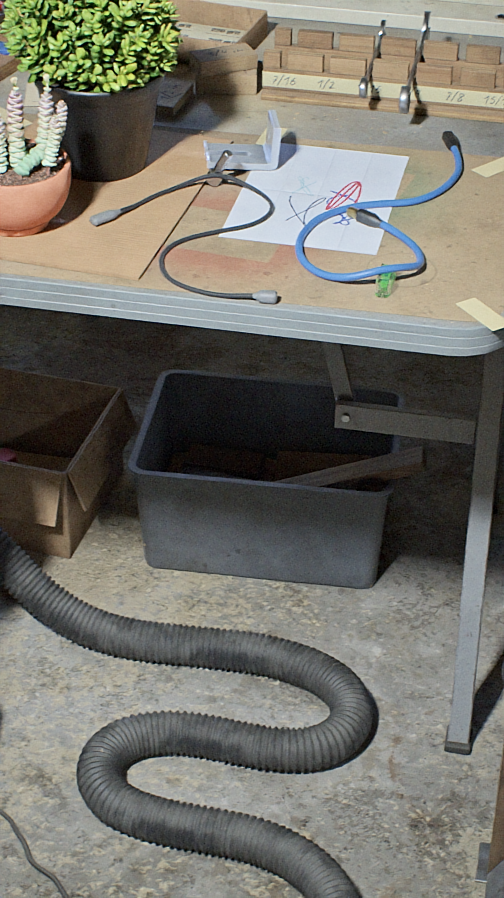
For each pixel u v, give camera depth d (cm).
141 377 336.0
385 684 267.9
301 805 247.4
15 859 238.5
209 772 252.3
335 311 176.2
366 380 336.5
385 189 197.7
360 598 284.2
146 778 251.1
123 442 299.3
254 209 193.3
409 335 175.1
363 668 270.7
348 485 277.3
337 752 250.3
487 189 198.3
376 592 285.5
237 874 237.1
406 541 296.4
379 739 258.3
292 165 202.2
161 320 179.6
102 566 289.6
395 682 268.3
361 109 215.2
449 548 295.1
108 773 243.8
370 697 265.5
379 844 241.8
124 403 301.3
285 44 221.4
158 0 193.7
